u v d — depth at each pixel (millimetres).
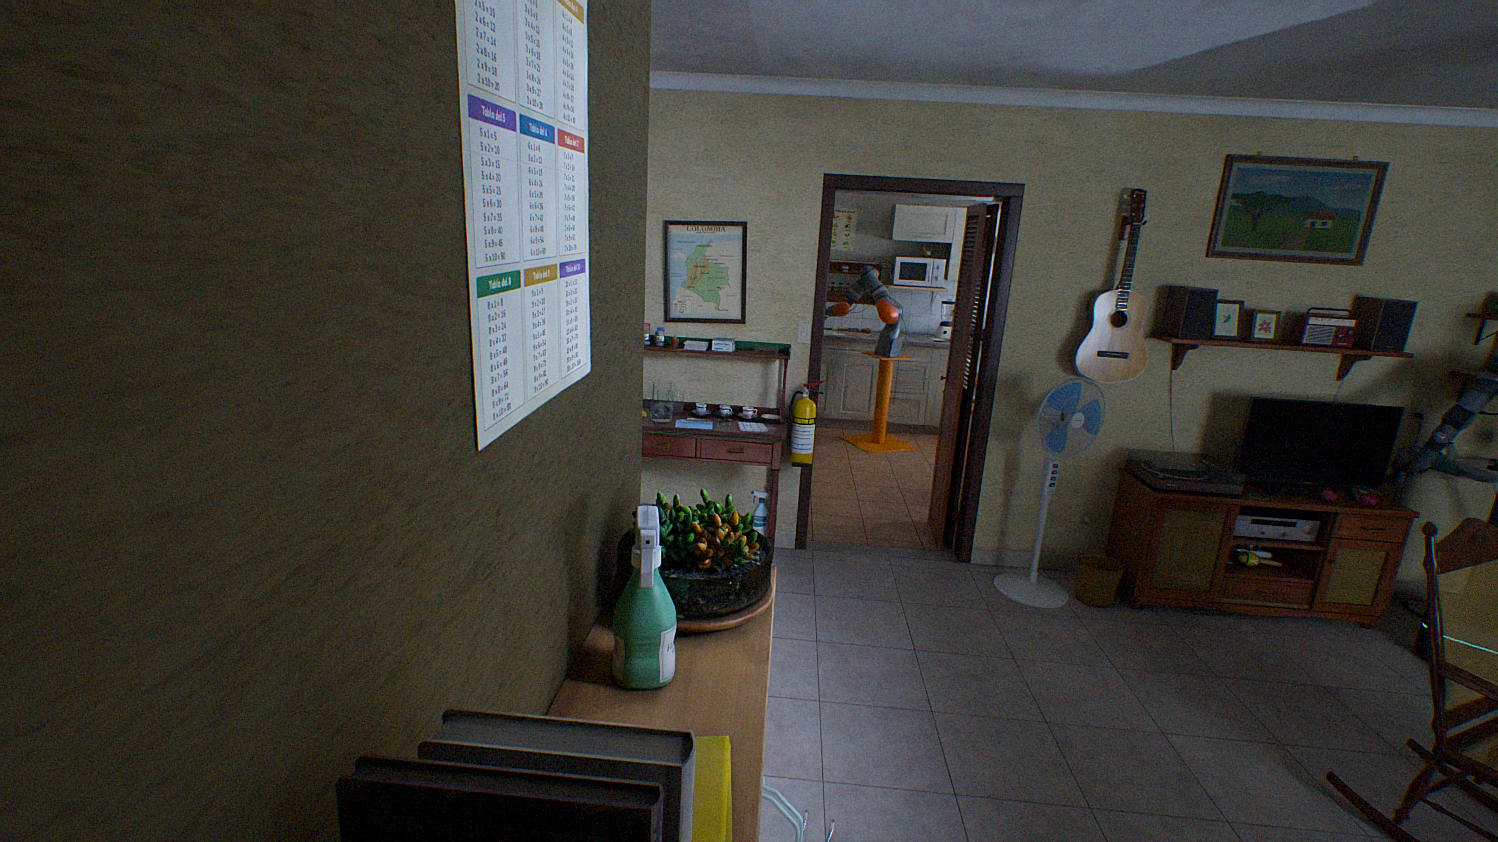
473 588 559
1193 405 3958
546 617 746
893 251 7199
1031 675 3186
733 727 758
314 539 362
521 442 639
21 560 222
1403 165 3600
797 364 4058
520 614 668
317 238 348
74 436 236
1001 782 2540
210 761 304
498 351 570
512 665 656
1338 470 3710
